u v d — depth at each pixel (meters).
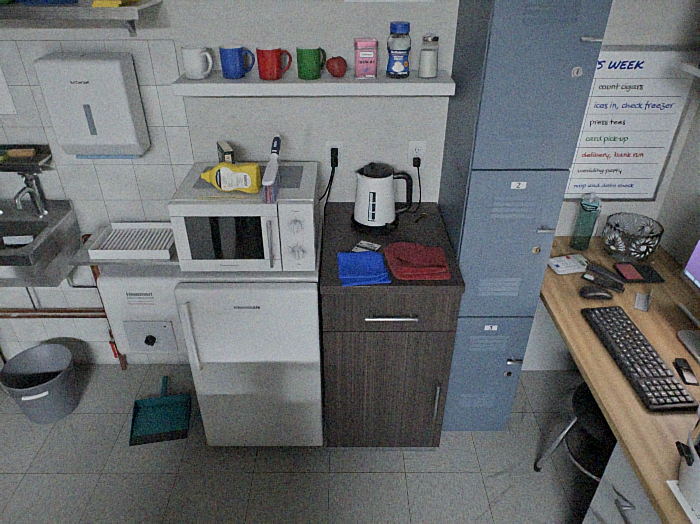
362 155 2.004
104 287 2.001
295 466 2.087
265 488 2.004
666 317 1.720
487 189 1.587
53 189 2.072
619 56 1.797
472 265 1.737
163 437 2.204
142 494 1.984
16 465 2.093
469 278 1.766
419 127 1.944
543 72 1.402
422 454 2.134
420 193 1.984
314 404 1.983
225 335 1.796
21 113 1.907
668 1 1.717
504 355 1.956
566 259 1.999
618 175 2.036
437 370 1.819
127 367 2.567
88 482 2.027
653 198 2.091
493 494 1.981
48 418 2.246
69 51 1.792
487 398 2.079
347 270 1.656
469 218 1.641
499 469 2.074
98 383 2.476
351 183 2.067
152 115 1.912
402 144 1.980
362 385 1.859
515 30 1.345
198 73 1.691
